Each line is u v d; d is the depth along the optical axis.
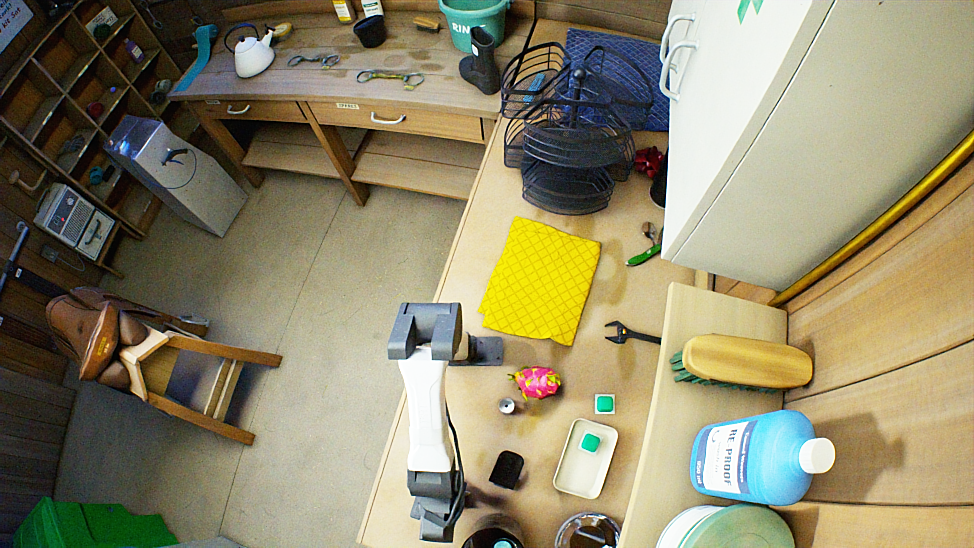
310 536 1.649
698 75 0.545
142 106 2.102
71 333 1.061
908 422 0.256
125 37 1.921
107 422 1.911
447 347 0.558
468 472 0.905
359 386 1.908
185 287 2.206
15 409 1.490
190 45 2.013
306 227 2.270
